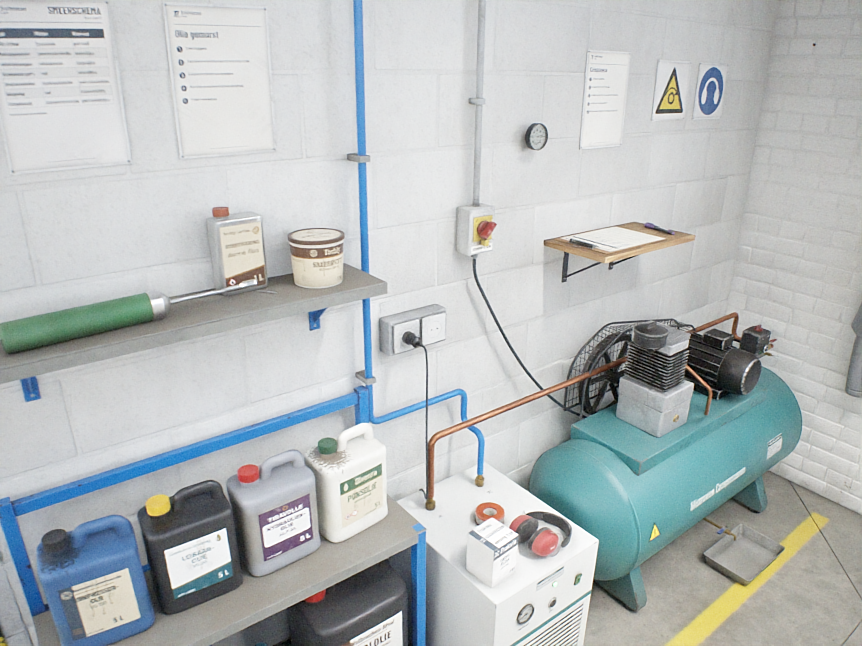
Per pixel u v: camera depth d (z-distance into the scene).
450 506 1.952
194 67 1.285
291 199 1.513
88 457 1.398
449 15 1.622
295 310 1.381
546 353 2.295
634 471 2.067
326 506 1.569
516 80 1.824
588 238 2.112
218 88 1.328
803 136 2.607
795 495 2.877
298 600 1.458
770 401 2.569
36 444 1.320
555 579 1.730
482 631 1.670
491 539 1.633
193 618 1.370
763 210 2.813
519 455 2.382
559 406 2.447
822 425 2.803
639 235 2.160
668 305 2.718
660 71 2.206
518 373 2.232
